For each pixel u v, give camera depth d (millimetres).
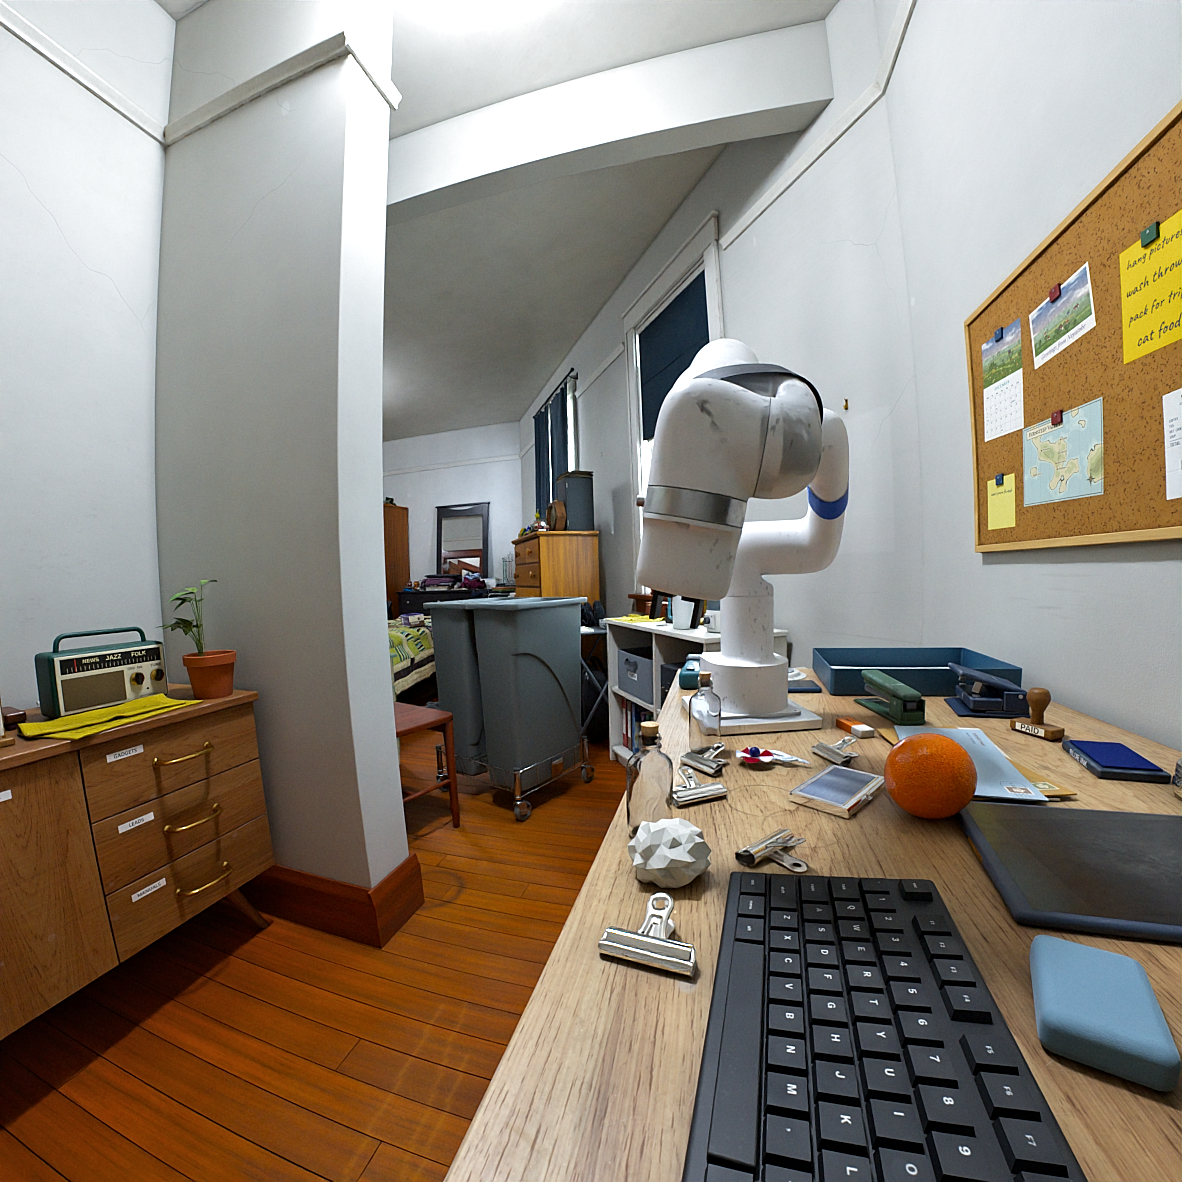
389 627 3883
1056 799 401
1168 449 491
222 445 1255
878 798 451
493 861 1648
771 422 325
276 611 1230
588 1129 172
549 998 242
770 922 270
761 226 1785
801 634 1786
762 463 332
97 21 1054
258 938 1206
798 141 1547
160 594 1366
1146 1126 145
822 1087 165
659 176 2113
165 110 1262
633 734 2452
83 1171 614
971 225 890
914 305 1217
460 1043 919
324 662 1195
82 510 1152
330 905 1235
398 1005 1014
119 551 1249
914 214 1145
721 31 1420
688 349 2397
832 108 1392
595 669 2895
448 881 1524
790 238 1650
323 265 1130
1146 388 516
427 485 6414
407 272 2807
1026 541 785
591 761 2600
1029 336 736
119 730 883
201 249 1249
